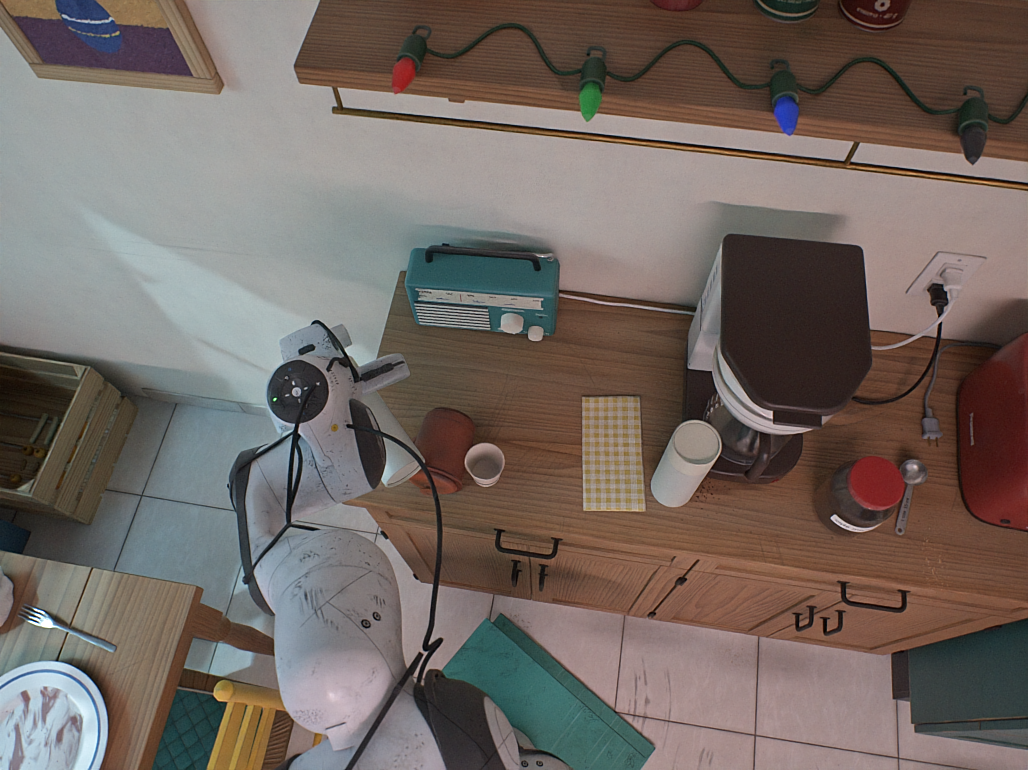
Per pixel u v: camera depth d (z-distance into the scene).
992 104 0.698
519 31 0.751
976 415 1.194
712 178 1.073
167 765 1.463
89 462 2.105
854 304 0.992
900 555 1.174
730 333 0.978
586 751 1.211
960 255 1.126
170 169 1.258
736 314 0.989
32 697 1.248
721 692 1.925
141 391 2.286
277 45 0.980
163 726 1.330
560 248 1.284
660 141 0.772
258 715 1.288
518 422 1.285
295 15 0.932
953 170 0.984
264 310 1.669
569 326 1.362
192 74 1.028
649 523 1.206
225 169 1.235
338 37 0.754
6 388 2.332
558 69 0.728
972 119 0.662
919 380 1.252
